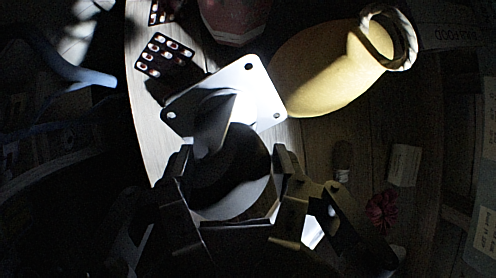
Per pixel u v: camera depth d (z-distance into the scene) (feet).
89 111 1.579
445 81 1.155
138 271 4.352
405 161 1.377
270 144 1.333
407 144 1.464
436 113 1.291
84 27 1.051
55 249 3.528
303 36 0.566
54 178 3.087
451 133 1.537
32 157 1.093
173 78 1.054
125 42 0.876
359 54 0.435
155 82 1.033
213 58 1.074
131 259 0.280
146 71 0.992
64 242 3.581
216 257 0.257
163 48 0.970
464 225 1.312
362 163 1.527
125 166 3.577
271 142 1.330
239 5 0.600
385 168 1.585
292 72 0.642
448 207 1.452
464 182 1.519
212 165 0.467
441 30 0.539
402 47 0.646
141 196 0.308
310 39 0.525
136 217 0.312
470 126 1.321
